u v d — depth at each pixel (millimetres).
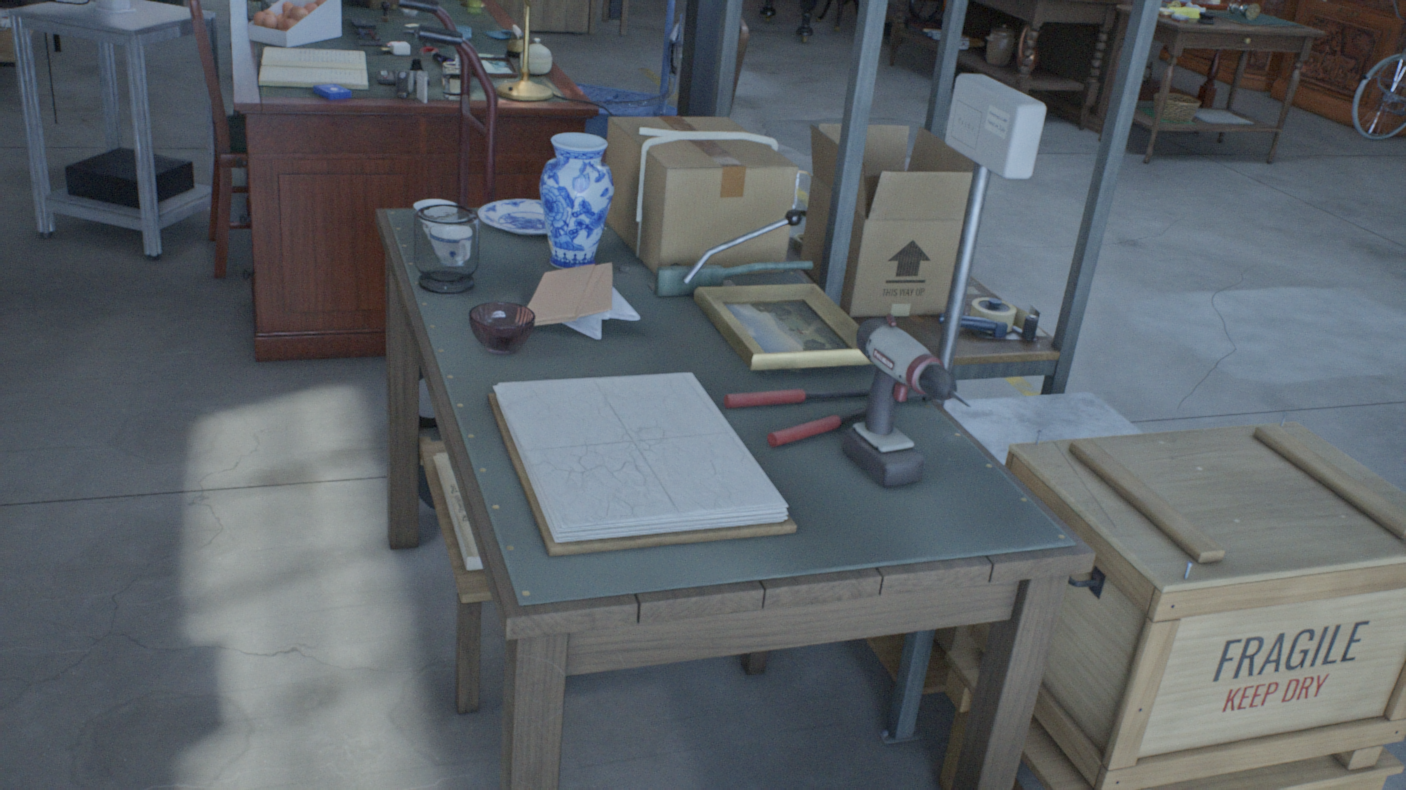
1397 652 2070
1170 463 2139
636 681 2641
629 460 1756
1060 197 6192
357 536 3016
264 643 2635
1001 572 1691
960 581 1674
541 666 1544
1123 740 1921
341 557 2934
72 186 4442
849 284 3030
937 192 2935
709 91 3451
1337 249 5863
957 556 1682
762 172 2455
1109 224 5869
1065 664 2061
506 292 2341
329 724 2440
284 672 2561
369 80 3779
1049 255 5383
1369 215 6443
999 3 7403
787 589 1588
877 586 1632
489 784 2340
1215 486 2080
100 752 2318
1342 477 2109
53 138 5498
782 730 2549
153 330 3904
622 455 1767
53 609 2667
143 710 2425
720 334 2263
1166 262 5451
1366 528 2003
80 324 3892
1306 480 2131
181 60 6932
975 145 2243
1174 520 1926
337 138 3576
